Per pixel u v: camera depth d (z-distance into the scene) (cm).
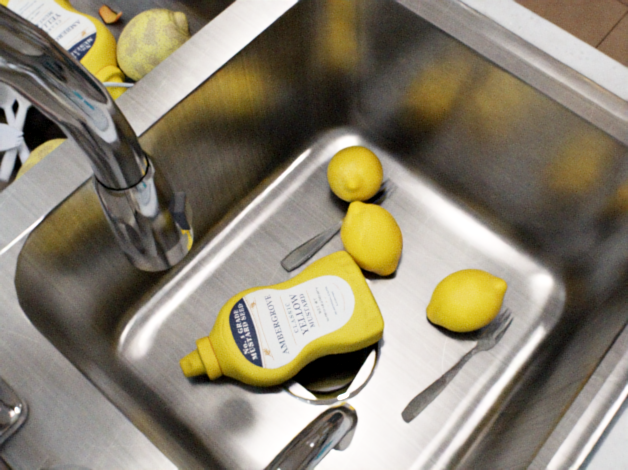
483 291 62.0
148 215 30.5
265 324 61.7
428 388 63.4
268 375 60.5
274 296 63.3
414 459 61.6
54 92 22.9
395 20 60.4
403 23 60.0
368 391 64.4
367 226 65.0
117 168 27.3
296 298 62.9
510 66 55.7
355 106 73.8
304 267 70.0
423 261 70.3
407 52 62.4
